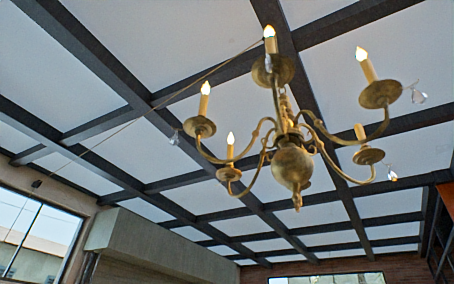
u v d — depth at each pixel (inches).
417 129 77.14
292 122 32.48
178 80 65.52
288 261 206.70
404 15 50.74
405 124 70.38
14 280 88.68
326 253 185.90
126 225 113.23
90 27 55.01
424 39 54.54
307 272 197.22
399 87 23.99
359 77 62.85
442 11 49.89
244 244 175.55
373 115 73.03
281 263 208.40
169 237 134.85
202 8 51.02
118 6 51.28
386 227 141.31
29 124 75.72
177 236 140.51
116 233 107.78
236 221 142.08
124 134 83.88
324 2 49.38
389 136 80.16
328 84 64.87
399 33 53.69
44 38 57.47
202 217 133.80
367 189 102.42
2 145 91.34
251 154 90.51
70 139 80.45
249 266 219.80
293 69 22.87
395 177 99.41
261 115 74.70
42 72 65.03
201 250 156.11
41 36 57.11
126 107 71.68
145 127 80.70
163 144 87.50
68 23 51.20
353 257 186.89
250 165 88.77
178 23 53.63
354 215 117.88
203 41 56.68
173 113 75.32
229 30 54.46
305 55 58.56
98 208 120.63
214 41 56.59
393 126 71.70
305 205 113.00
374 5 45.75
